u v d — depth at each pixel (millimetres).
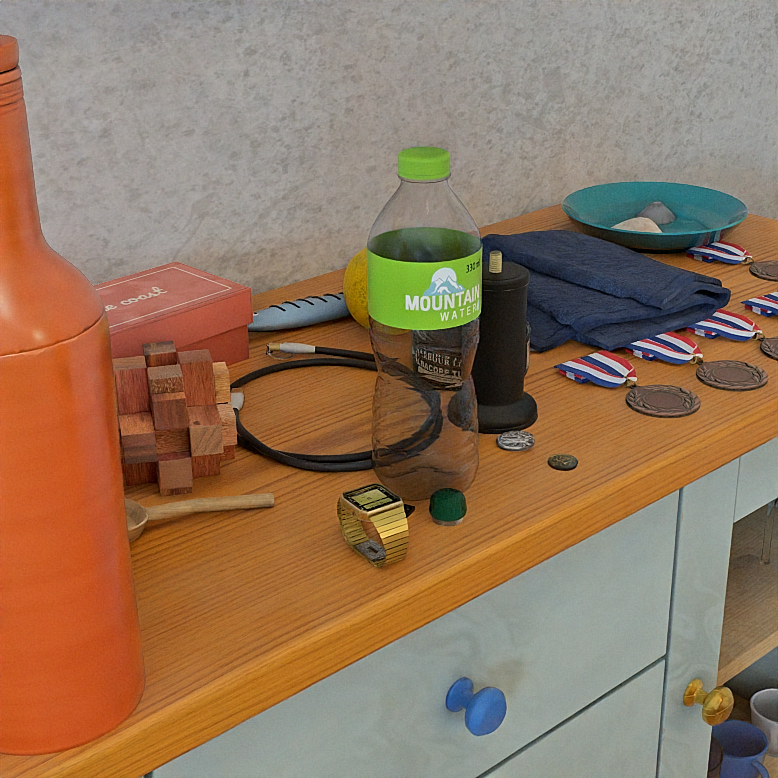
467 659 797
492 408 880
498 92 1281
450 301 738
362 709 744
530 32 1286
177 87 1040
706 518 938
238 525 774
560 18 1309
